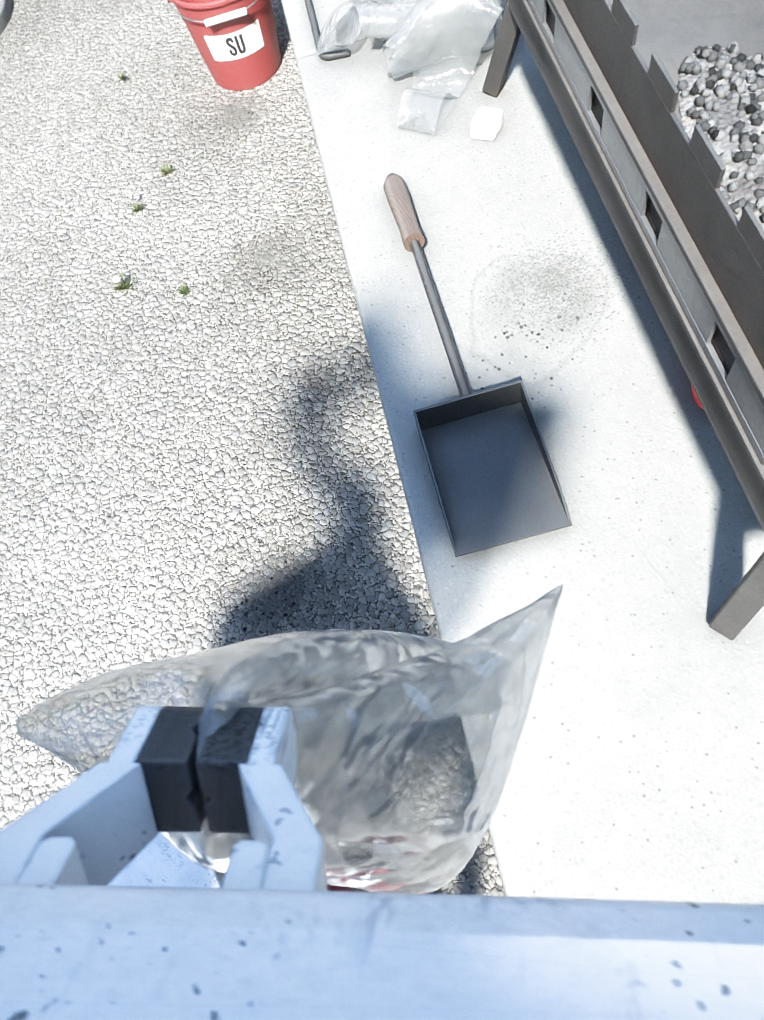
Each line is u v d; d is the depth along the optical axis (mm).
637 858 497
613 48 509
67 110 2291
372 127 844
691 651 546
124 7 2474
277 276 1856
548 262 720
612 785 518
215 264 1910
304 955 86
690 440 617
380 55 895
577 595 578
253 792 120
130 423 1740
